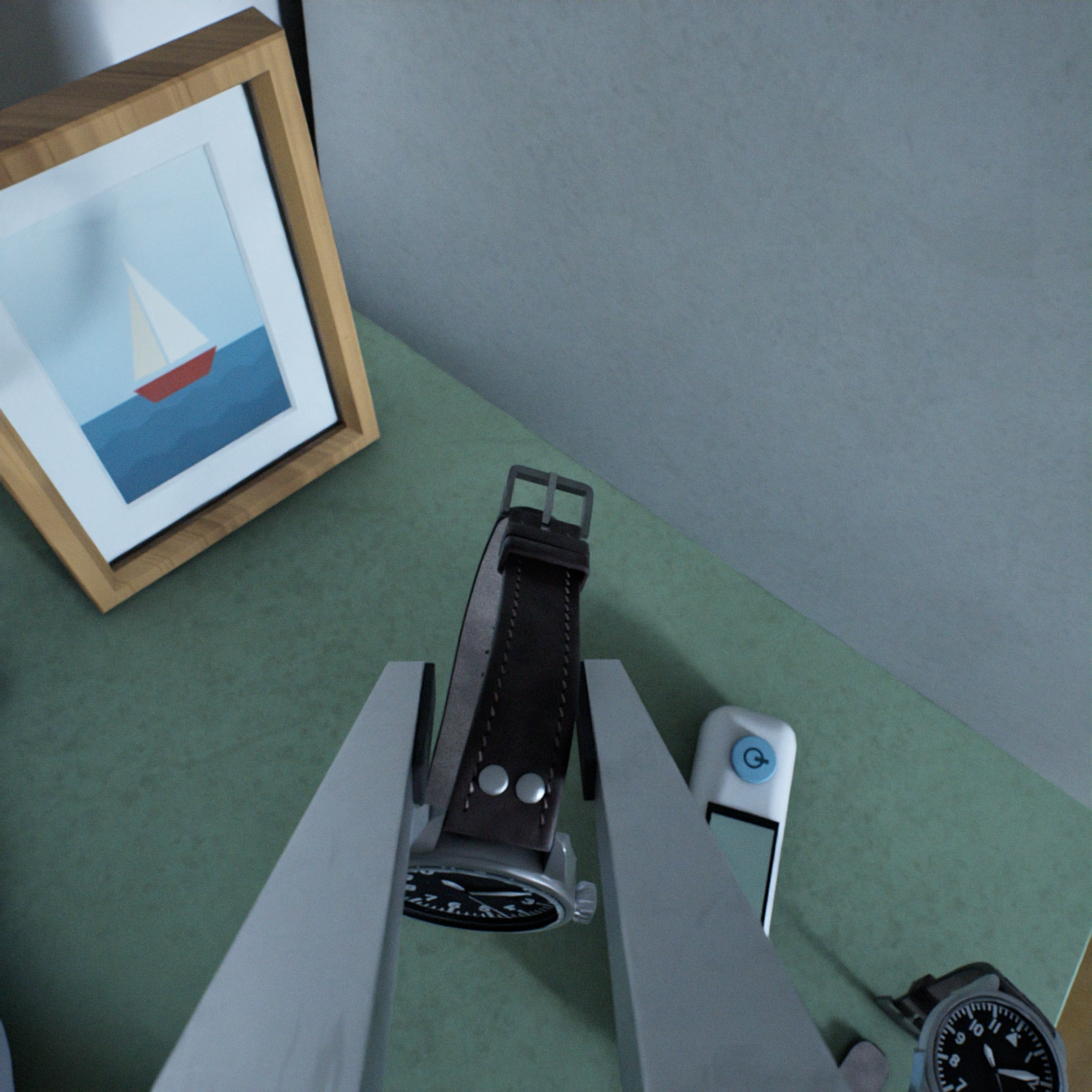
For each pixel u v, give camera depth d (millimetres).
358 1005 129
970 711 560
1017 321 358
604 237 443
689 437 517
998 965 415
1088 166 306
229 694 407
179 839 384
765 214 385
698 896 148
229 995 130
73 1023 357
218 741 400
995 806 440
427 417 469
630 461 565
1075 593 444
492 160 448
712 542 580
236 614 420
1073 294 339
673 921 143
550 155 426
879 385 417
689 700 436
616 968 149
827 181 359
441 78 429
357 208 533
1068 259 331
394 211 517
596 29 367
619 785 171
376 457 457
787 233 386
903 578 504
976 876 427
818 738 439
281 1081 119
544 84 400
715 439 506
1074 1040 1203
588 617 444
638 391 512
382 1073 141
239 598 423
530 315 517
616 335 489
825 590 551
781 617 459
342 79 465
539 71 396
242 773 396
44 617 408
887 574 509
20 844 376
